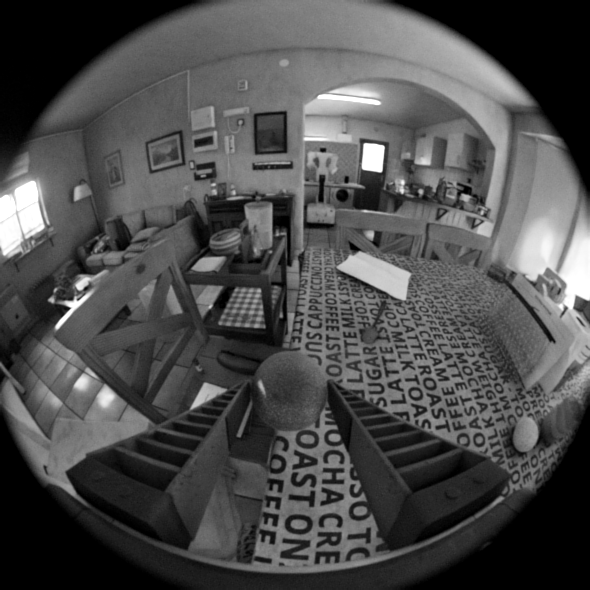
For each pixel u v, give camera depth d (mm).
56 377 913
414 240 884
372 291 592
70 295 1155
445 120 2272
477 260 873
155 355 1274
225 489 567
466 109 1093
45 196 1221
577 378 187
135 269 458
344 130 3858
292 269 2296
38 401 666
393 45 740
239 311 1019
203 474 53
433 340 424
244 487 674
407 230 865
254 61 1167
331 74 1229
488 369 332
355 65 1117
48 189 1233
